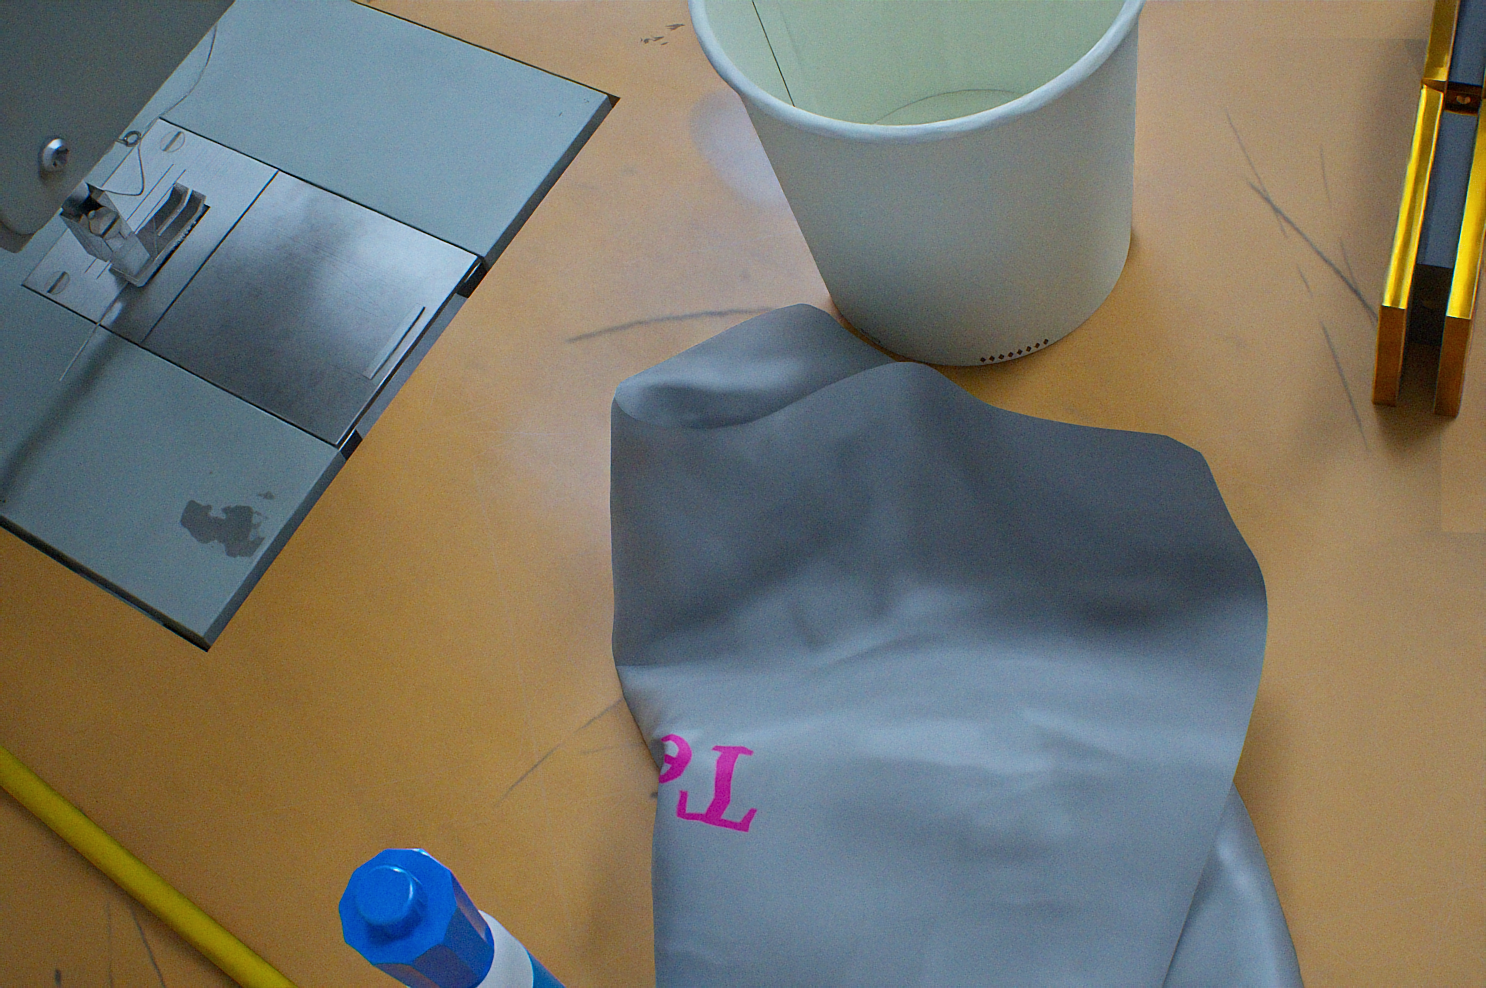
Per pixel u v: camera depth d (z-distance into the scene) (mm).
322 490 524
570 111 564
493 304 540
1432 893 419
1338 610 454
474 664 489
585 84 571
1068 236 465
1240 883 406
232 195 573
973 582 464
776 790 402
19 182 456
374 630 499
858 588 470
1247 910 403
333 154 573
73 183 470
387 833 472
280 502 519
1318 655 449
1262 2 541
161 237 566
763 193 541
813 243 486
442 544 507
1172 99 530
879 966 402
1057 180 444
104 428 542
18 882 484
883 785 403
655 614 466
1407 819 427
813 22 497
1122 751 405
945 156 424
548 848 463
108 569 520
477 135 566
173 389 544
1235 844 410
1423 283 456
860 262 472
